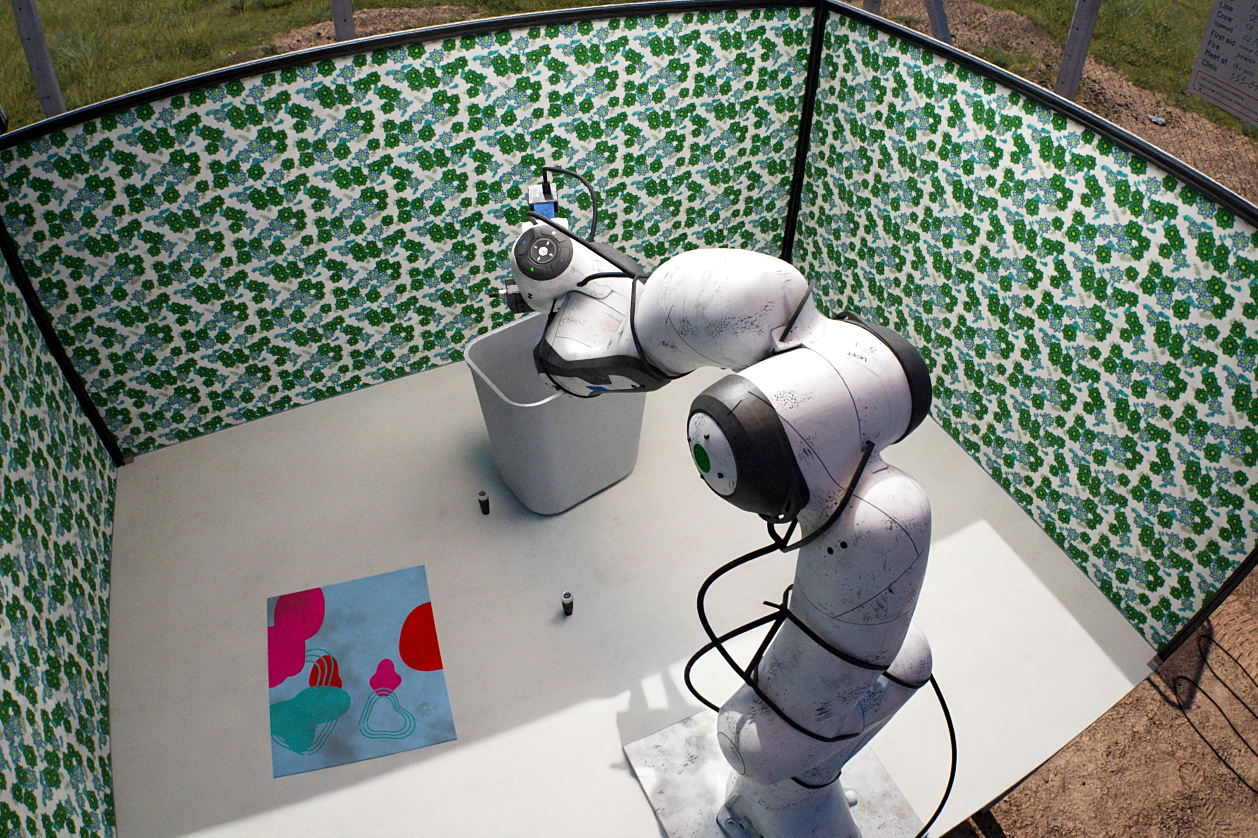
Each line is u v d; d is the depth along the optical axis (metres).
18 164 0.942
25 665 0.774
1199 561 1.004
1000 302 1.284
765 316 0.582
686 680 0.768
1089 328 1.113
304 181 1.229
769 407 0.529
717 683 1.097
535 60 1.283
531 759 0.996
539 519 1.327
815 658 0.615
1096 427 1.152
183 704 1.005
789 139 1.660
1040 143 1.091
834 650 0.588
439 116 1.272
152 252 1.163
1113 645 1.132
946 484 1.413
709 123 1.539
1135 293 1.011
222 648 1.088
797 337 0.588
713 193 1.668
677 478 1.411
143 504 1.299
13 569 0.824
